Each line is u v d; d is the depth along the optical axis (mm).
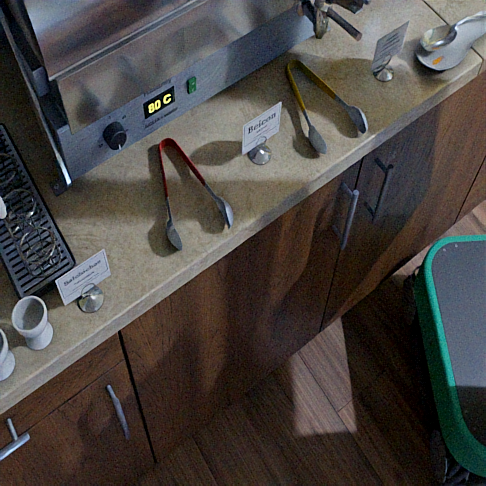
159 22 923
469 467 1566
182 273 1000
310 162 1097
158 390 1322
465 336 1631
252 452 1751
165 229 1030
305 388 1838
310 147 1112
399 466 1740
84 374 1074
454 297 1682
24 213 1012
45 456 1180
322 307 1666
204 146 1109
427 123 1325
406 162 1389
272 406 1812
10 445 987
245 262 1195
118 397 1219
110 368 1128
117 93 954
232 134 1123
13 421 1023
